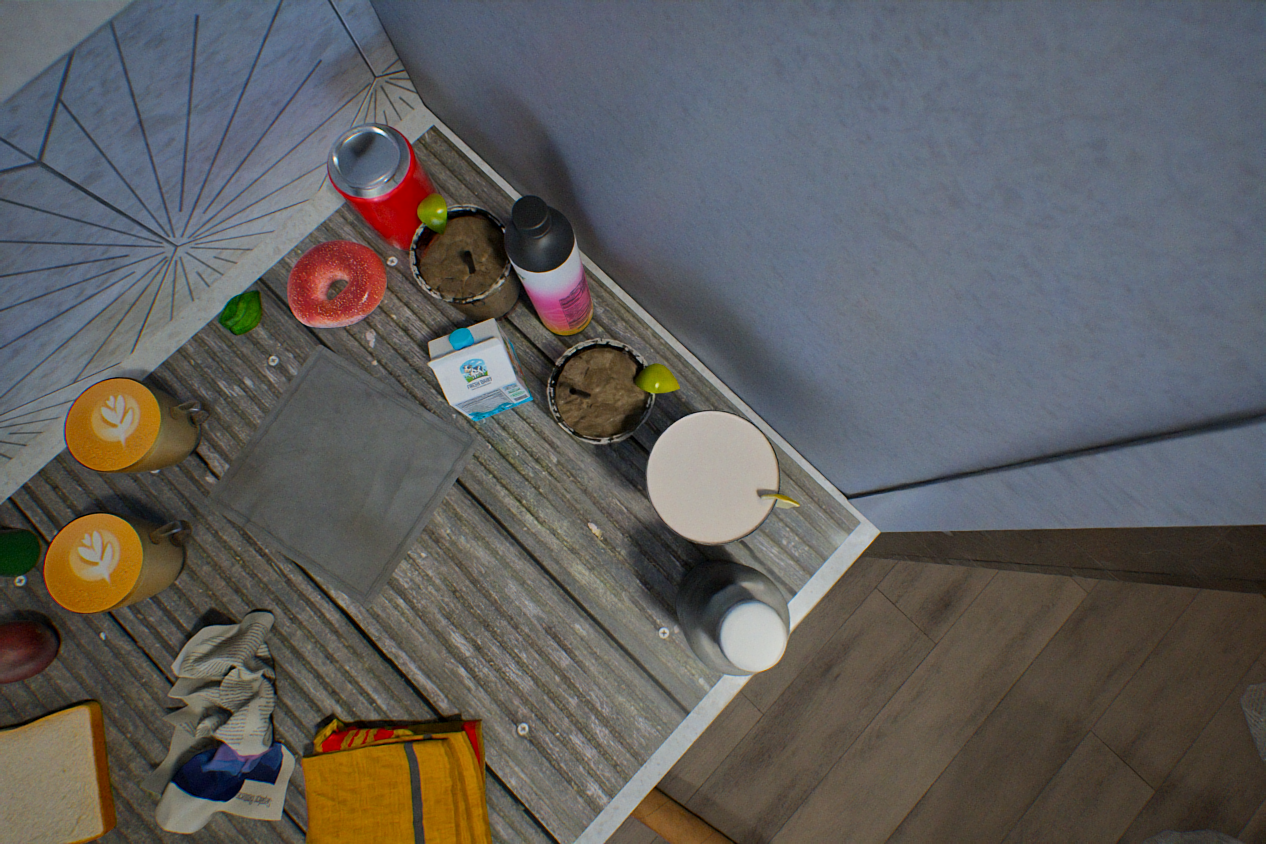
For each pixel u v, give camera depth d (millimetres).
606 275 676
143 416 567
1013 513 384
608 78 358
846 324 369
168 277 621
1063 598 1516
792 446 650
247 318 638
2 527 624
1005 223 226
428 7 480
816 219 311
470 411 605
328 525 625
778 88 261
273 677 592
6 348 550
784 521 632
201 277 651
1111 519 310
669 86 319
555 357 658
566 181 548
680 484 470
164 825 528
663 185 411
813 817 1429
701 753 1449
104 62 454
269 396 648
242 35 511
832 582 624
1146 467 262
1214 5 138
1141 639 1502
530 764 592
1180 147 164
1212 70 147
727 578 466
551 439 644
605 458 641
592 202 539
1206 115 155
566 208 608
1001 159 207
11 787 572
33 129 450
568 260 503
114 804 583
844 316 364
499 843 581
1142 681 1486
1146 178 177
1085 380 256
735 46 261
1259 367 195
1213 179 164
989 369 299
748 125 295
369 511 629
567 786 589
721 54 271
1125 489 284
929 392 358
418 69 624
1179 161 167
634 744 596
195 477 634
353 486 633
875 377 393
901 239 275
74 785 573
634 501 634
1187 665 1493
